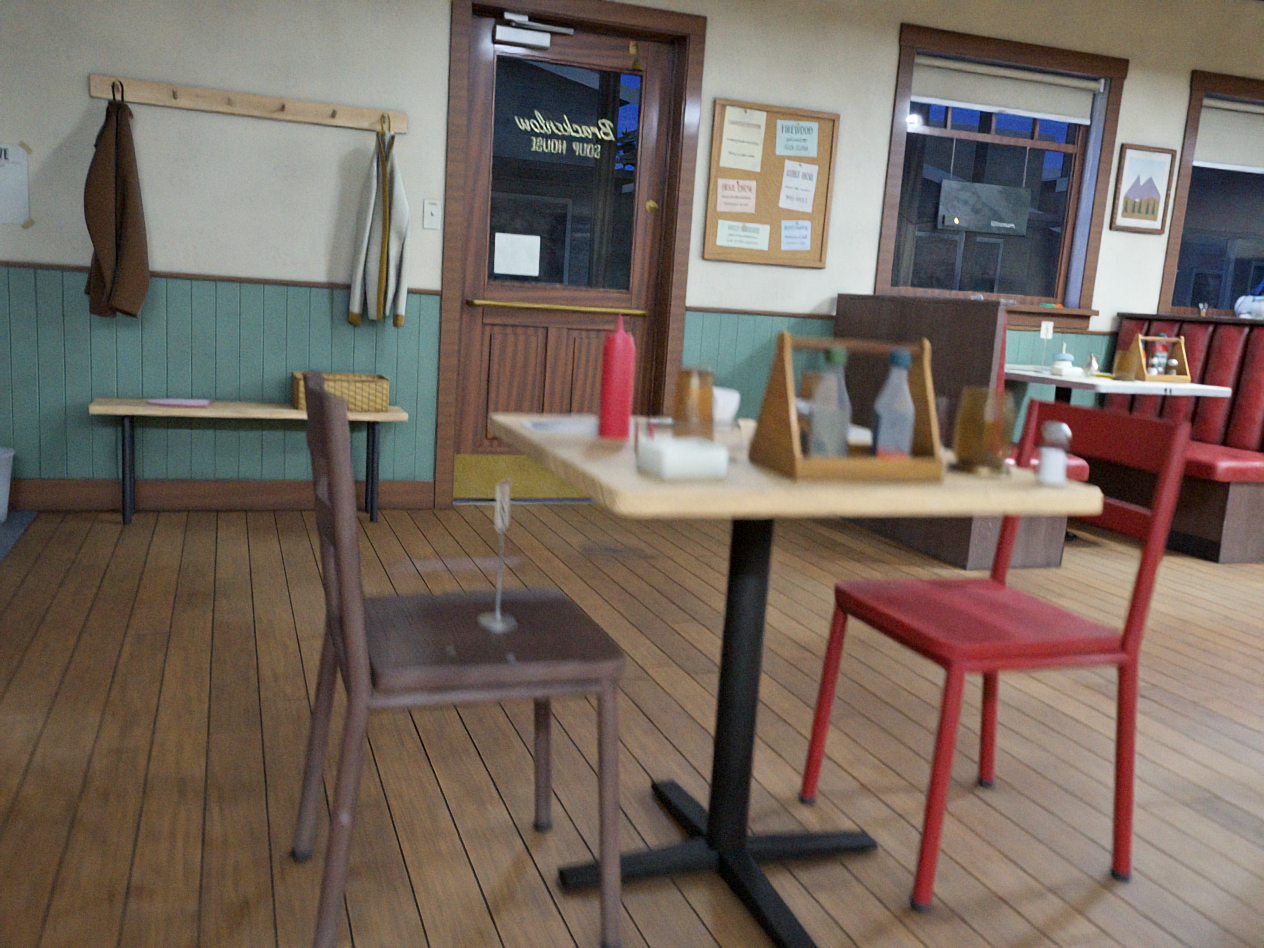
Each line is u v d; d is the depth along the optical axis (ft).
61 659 8.978
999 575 7.386
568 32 15.481
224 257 14.236
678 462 4.759
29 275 13.540
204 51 13.747
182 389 14.342
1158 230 19.067
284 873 6.024
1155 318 18.286
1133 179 18.741
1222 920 6.216
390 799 6.939
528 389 16.386
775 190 16.582
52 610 10.187
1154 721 9.225
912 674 9.973
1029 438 7.269
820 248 17.005
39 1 13.089
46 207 13.478
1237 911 6.324
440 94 14.770
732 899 6.053
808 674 9.780
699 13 15.761
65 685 8.444
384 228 14.280
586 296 16.411
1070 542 16.383
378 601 5.955
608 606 11.462
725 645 6.119
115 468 14.245
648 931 5.699
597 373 16.704
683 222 16.189
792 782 7.565
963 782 7.762
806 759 7.256
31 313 13.619
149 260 13.953
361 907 5.748
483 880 6.076
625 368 5.896
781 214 16.684
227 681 8.724
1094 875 6.602
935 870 6.063
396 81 14.556
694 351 16.656
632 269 16.583
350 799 4.926
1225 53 18.959
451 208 15.036
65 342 13.798
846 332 16.914
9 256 13.440
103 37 13.365
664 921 5.798
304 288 14.621
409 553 13.108
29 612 10.089
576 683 5.237
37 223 13.476
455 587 11.789
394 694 4.949
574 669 5.186
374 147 14.261
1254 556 15.817
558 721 8.362
